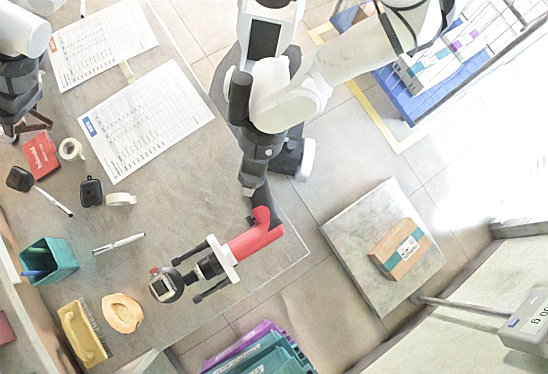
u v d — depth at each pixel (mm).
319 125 1661
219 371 1042
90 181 707
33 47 433
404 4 366
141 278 704
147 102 787
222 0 1753
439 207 1656
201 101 805
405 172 1670
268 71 516
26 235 684
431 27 408
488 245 1648
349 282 1519
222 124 801
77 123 755
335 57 443
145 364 571
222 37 1700
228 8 1746
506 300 1110
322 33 1784
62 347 625
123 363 658
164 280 653
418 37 403
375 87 1753
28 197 703
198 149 781
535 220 1354
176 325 693
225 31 1711
